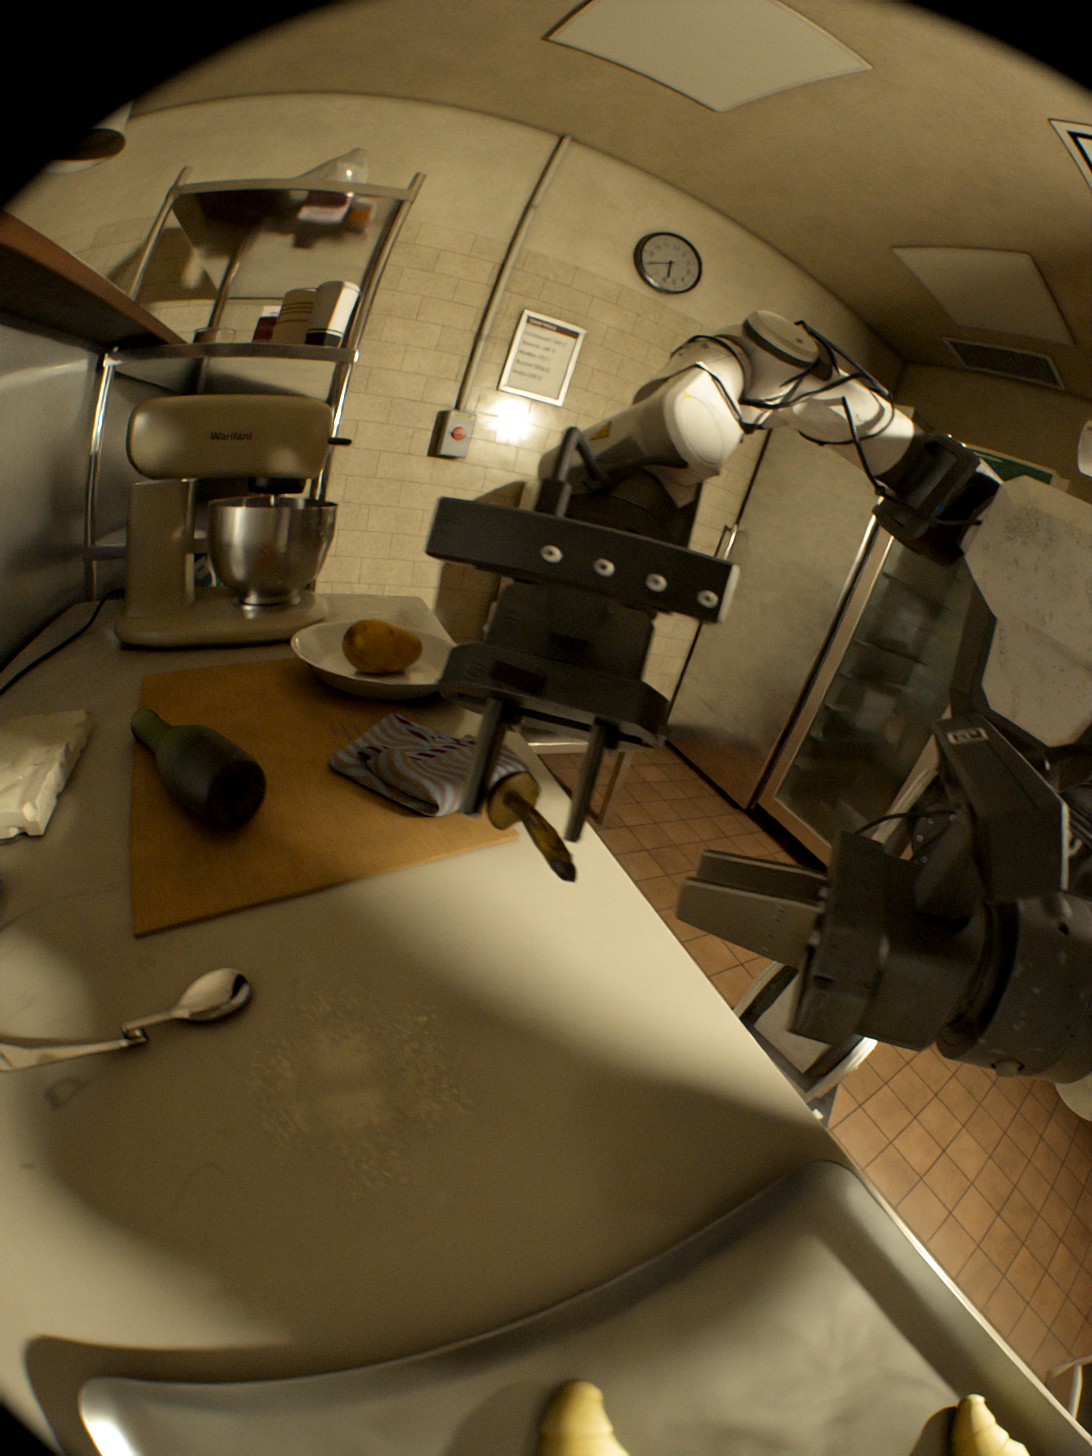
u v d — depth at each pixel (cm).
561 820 46.4
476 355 130.9
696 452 26.3
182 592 53.6
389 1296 13.9
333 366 65.0
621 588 19.3
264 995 23.9
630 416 26.2
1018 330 111.6
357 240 57.2
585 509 24.8
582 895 39.1
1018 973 15.5
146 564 47.2
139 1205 11.8
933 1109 127.0
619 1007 31.3
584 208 103.8
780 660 217.8
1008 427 168.6
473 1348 12.2
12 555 33.6
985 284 94.5
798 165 71.6
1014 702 43.5
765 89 35.5
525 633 25.4
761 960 167.7
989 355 145.7
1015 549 37.9
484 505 18.1
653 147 78.4
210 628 53.5
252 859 30.9
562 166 86.8
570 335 140.5
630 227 115.0
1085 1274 70.2
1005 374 153.6
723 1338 15.0
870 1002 16.1
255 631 57.2
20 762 24.3
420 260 99.4
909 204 70.9
